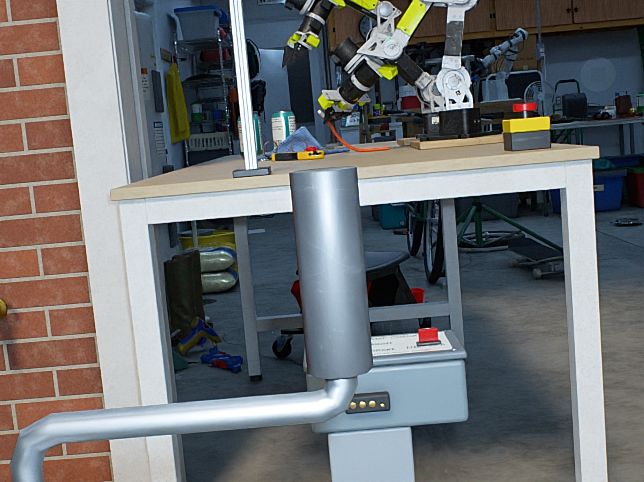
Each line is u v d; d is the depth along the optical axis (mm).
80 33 1880
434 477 2244
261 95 10552
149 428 381
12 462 385
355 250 369
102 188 1920
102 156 1911
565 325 3679
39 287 1975
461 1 2057
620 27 11112
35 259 1967
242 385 3222
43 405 2008
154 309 1515
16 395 2005
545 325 3709
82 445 2019
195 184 1478
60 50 1912
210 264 5145
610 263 5000
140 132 2042
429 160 1499
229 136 8603
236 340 3936
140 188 1480
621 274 4654
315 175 361
